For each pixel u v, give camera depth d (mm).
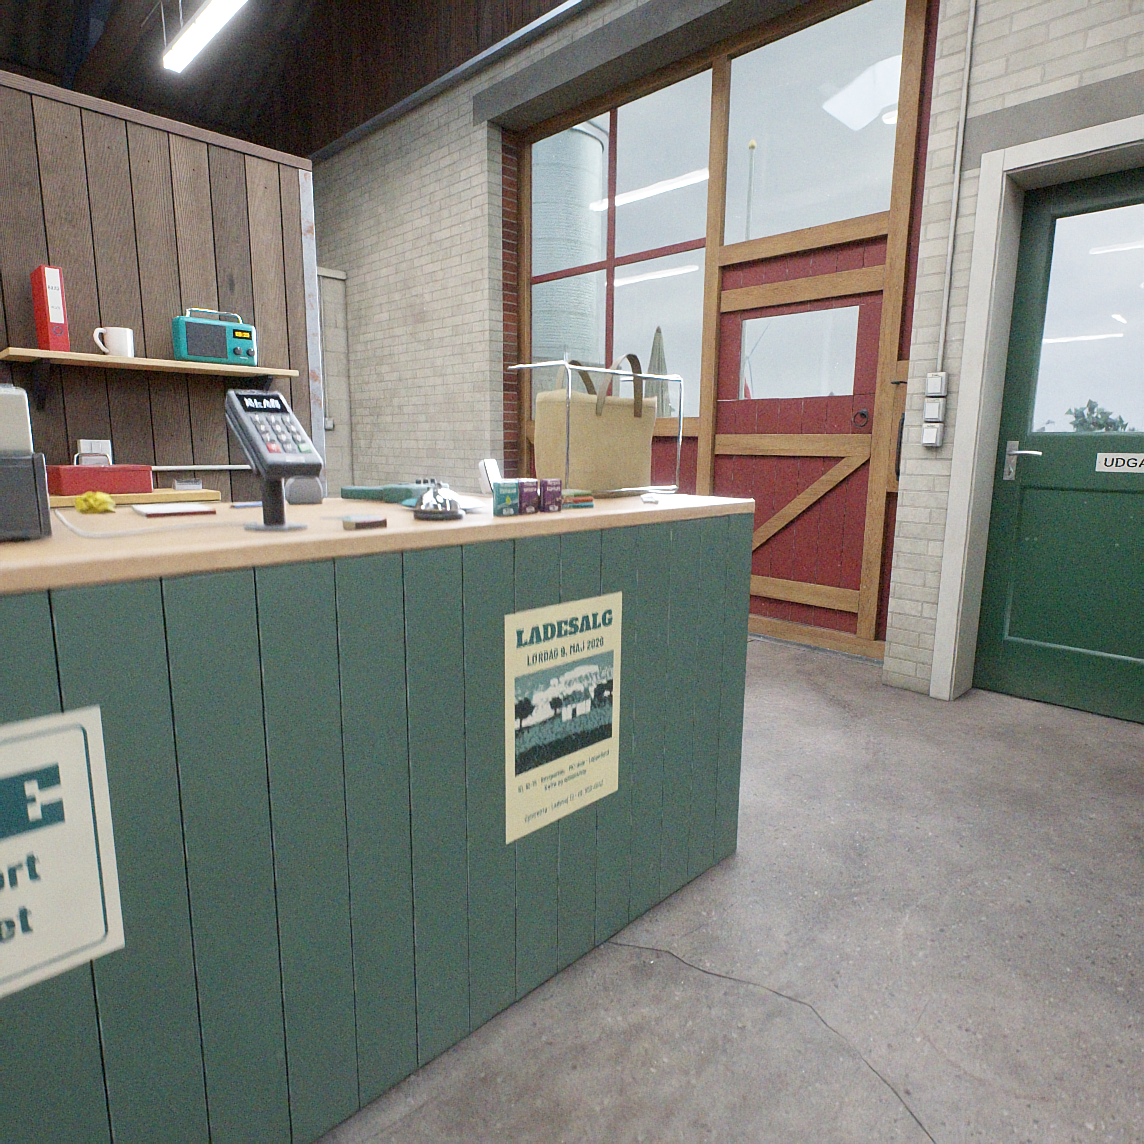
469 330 5048
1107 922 1632
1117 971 1479
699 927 1601
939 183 2863
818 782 2298
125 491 2269
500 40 4497
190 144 2474
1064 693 2977
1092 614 2889
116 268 2369
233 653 920
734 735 1819
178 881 907
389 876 1133
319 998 1072
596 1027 1323
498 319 4946
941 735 2684
